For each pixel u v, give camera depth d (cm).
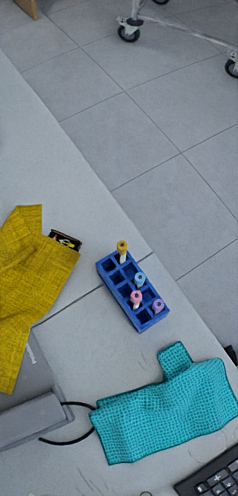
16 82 77.7
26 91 76.6
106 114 166.7
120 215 66.3
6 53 183.2
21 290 61.0
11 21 195.2
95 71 177.1
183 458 52.4
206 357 58.2
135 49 184.1
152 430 53.2
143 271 62.9
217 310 136.6
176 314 60.5
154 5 201.9
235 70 171.5
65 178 68.7
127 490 50.4
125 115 166.7
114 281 61.8
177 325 59.9
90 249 64.1
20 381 53.1
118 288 56.9
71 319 59.9
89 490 50.2
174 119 166.6
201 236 146.6
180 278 140.6
